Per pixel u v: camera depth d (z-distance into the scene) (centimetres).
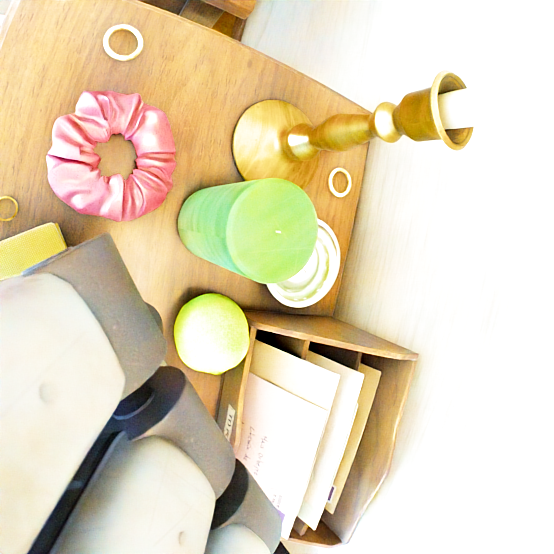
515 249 25.2
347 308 42.2
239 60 28.6
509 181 26.0
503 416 23.8
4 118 19.6
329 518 33.4
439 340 30.6
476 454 25.0
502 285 25.9
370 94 42.8
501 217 26.5
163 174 25.9
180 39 25.3
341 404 29.2
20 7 17.8
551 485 18.9
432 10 33.8
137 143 24.1
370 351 28.5
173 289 29.8
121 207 24.3
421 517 27.8
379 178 40.1
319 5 57.3
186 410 5.5
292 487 28.4
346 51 48.3
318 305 39.2
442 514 26.1
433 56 33.8
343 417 28.9
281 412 29.7
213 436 6.0
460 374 28.0
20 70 19.3
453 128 16.4
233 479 6.8
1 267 20.0
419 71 35.6
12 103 19.6
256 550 5.7
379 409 30.8
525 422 22.1
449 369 29.1
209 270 31.3
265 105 29.9
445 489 26.6
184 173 28.3
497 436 23.8
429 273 32.7
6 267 20.2
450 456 27.1
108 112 22.1
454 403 28.0
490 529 21.8
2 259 20.0
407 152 36.6
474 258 28.5
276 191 20.0
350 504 31.3
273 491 29.7
